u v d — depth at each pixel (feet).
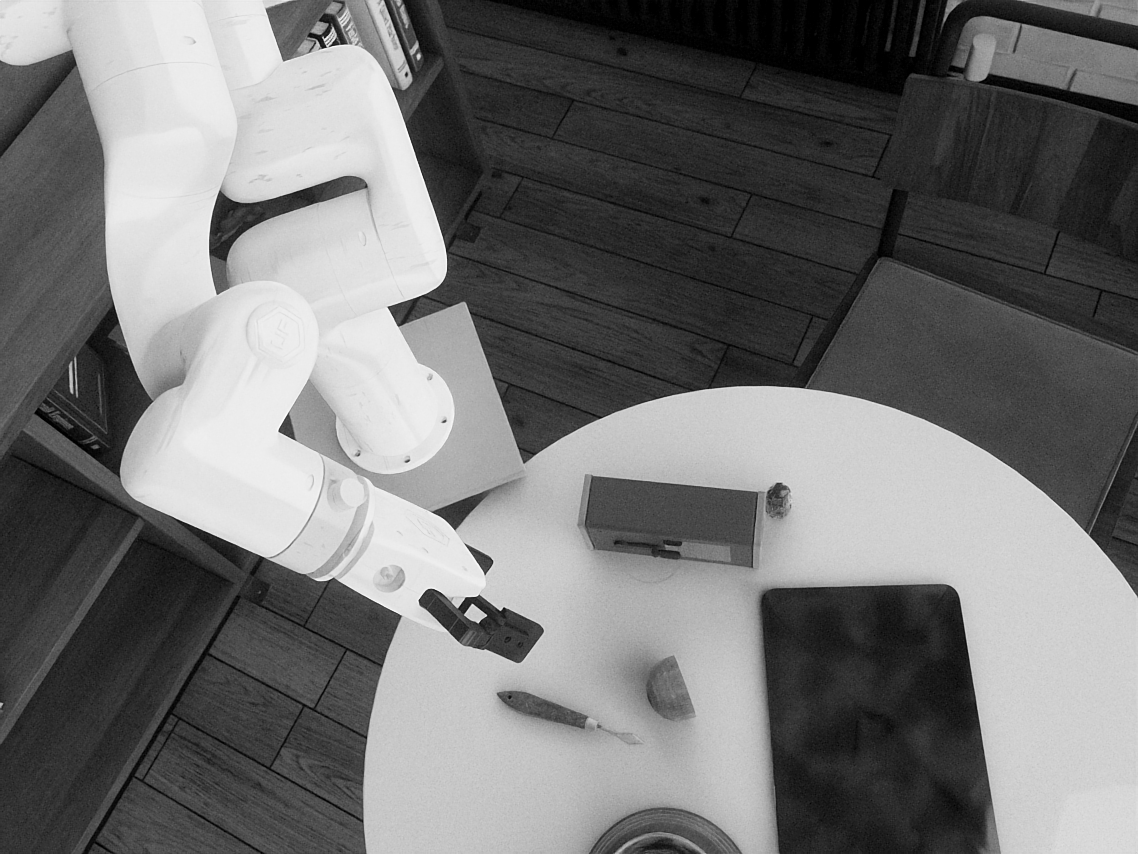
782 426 3.378
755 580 3.165
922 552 3.119
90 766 5.493
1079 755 2.803
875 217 6.550
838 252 6.480
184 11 2.084
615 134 7.206
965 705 2.883
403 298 2.745
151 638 5.767
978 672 2.941
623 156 7.106
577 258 6.787
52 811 5.418
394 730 3.141
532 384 6.417
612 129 7.230
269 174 2.602
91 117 4.682
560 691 3.111
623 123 7.238
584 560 3.284
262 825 5.484
